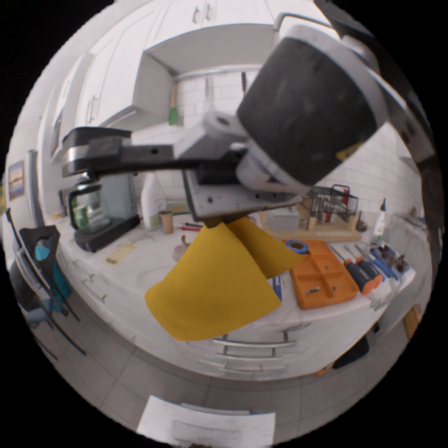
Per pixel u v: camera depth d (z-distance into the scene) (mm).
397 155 382
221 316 151
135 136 771
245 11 181
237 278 140
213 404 297
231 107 631
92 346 397
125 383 269
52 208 615
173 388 375
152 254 312
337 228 368
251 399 322
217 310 148
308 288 197
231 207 65
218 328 157
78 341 334
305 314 153
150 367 484
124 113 454
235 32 282
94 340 462
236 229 161
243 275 140
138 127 710
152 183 417
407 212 436
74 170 198
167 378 440
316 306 153
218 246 140
